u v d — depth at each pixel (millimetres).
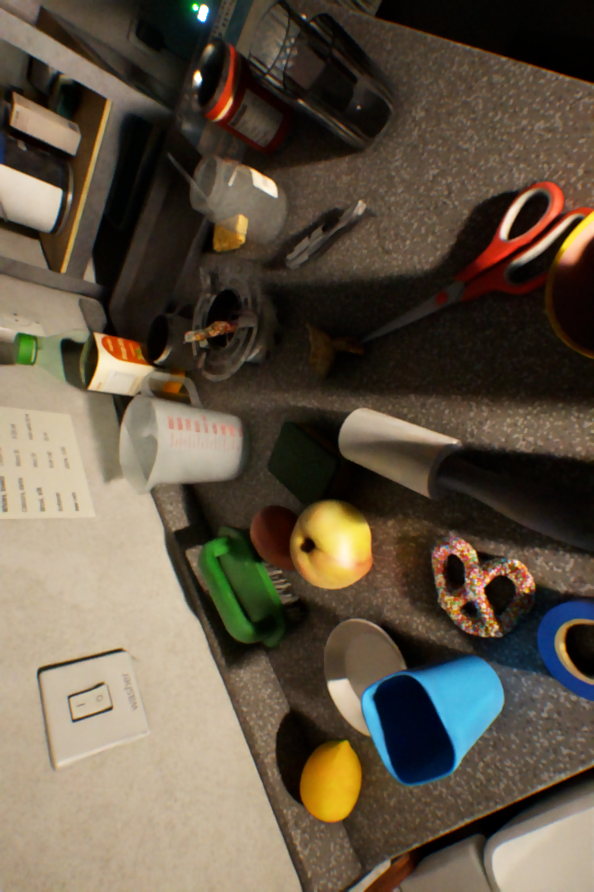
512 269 358
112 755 420
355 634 453
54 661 453
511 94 372
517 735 344
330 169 522
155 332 687
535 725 336
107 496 642
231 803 440
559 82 345
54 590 505
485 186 384
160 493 673
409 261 437
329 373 508
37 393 723
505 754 350
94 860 363
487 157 384
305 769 437
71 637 478
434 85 426
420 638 409
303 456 486
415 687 362
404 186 445
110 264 1241
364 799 445
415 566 416
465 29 1401
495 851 393
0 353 748
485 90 388
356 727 431
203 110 525
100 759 413
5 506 548
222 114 531
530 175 357
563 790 402
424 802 398
